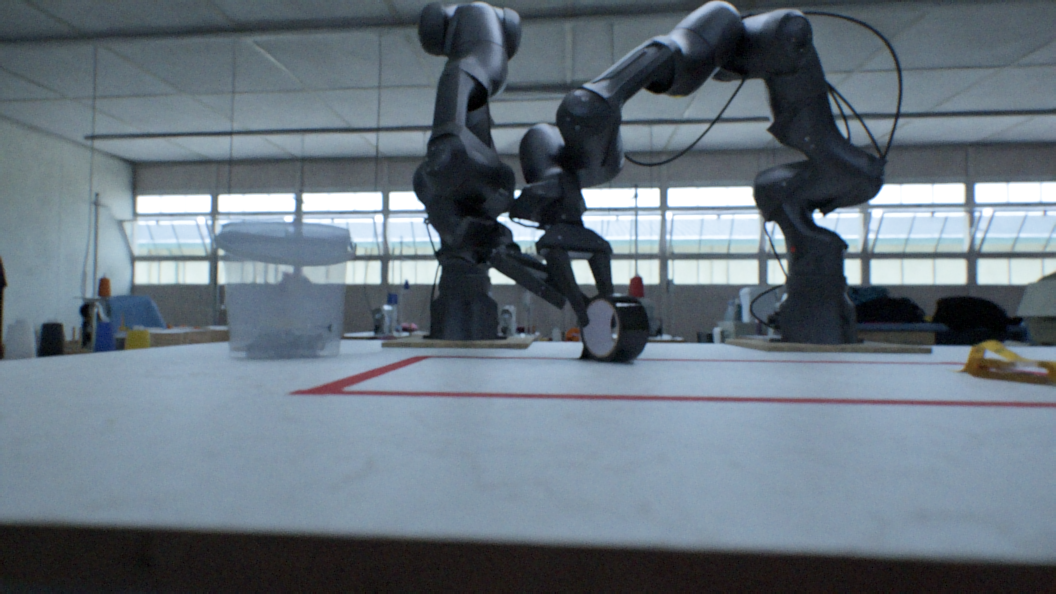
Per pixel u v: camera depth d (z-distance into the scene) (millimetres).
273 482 248
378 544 191
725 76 1189
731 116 6276
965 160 7263
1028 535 193
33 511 210
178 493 232
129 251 8287
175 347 1179
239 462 281
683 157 7610
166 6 4084
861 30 4367
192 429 359
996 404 479
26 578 201
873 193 1192
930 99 5748
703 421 396
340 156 7978
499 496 231
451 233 1090
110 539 199
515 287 7780
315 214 8080
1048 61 4877
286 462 281
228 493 233
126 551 198
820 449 315
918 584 177
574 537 189
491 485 246
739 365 838
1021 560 176
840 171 1195
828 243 1224
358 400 482
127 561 198
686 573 183
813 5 4018
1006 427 381
